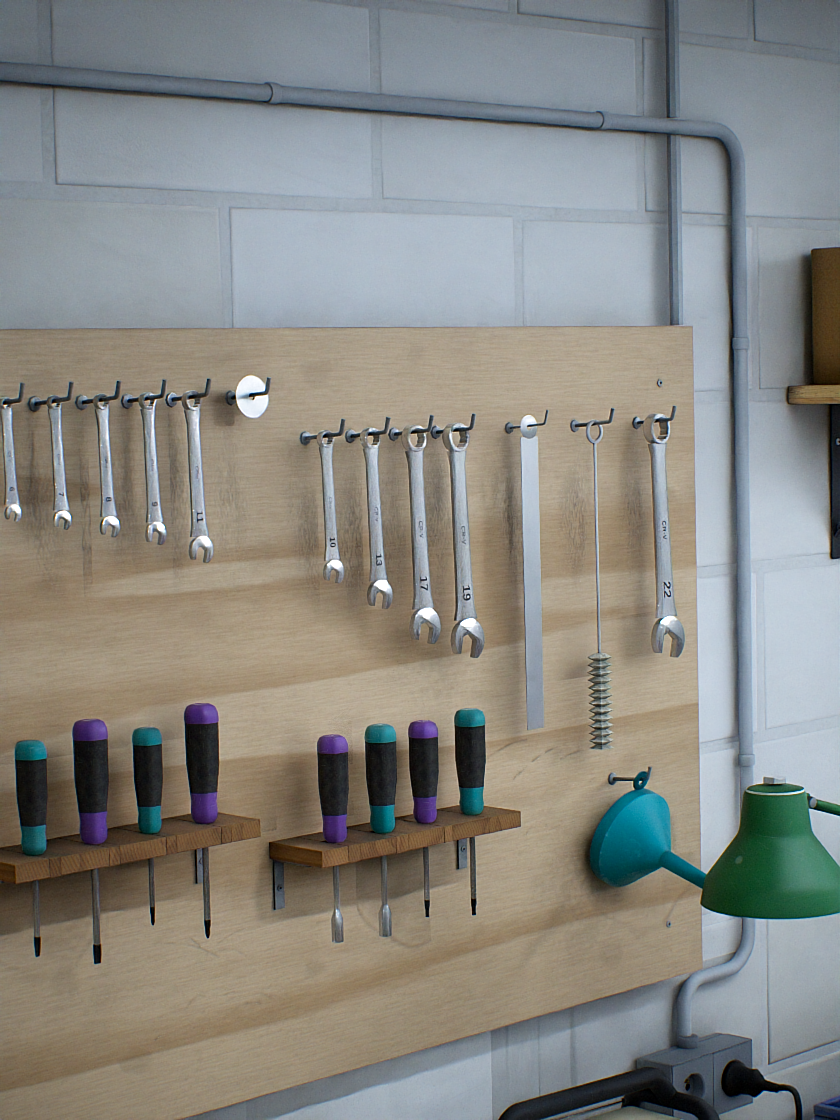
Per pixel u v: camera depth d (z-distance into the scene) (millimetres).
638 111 2746
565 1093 2524
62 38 2199
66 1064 2193
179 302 2302
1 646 2128
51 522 2160
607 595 2676
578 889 2661
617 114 2697
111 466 2203
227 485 2298
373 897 2448
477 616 2536
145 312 2275
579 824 2658
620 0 2715
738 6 2859
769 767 2955
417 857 2489
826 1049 3058
